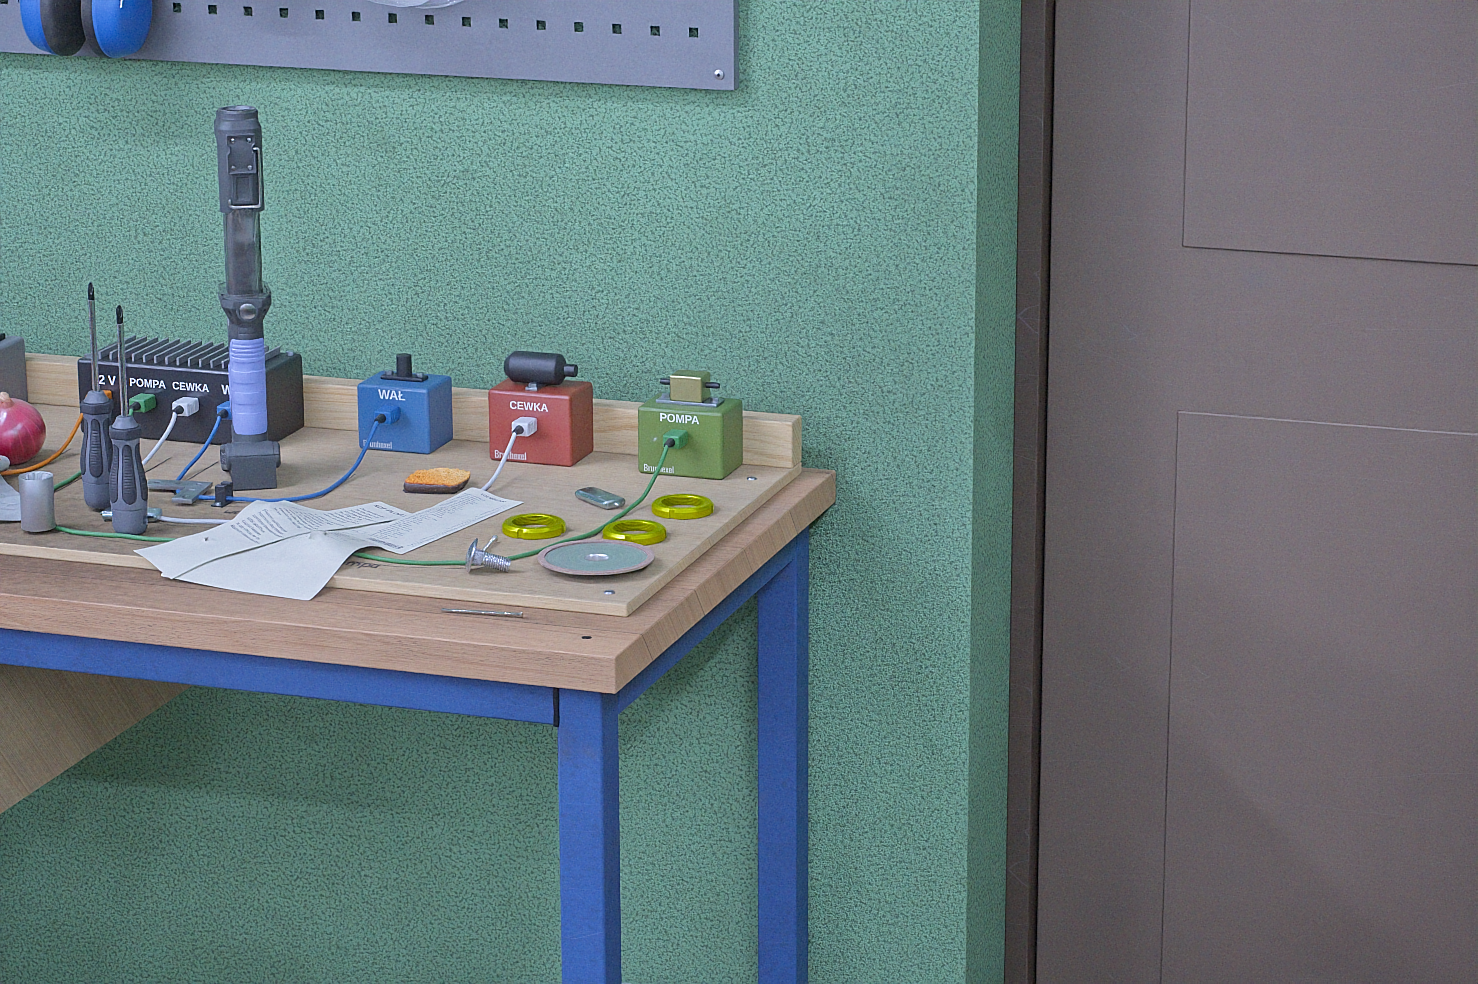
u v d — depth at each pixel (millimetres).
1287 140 3449
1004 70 3445
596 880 3035
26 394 3697
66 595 3119
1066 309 3565
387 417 3483
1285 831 3627
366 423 3519
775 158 3440
